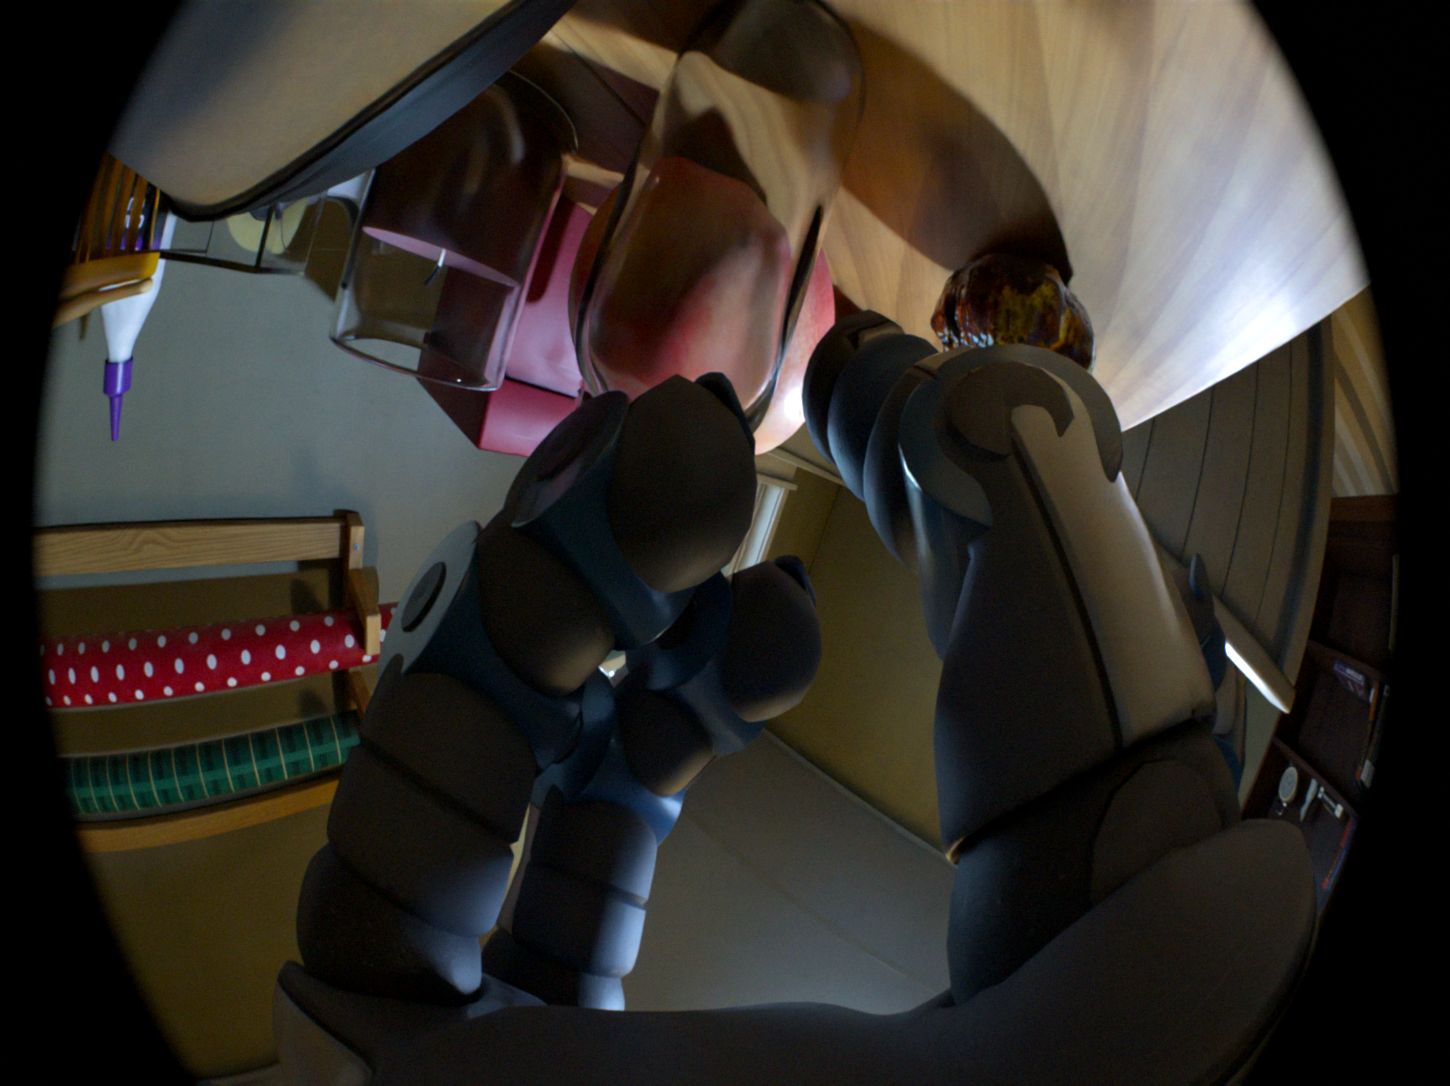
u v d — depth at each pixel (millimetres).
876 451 52
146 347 91
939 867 1988
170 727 155
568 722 55
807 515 1971
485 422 222
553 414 259
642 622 55
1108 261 61
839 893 1670
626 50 80
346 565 360
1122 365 87
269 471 262
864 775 2297
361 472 365
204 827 182
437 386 267
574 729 65
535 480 52
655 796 69
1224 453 202
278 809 305
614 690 67
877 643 2270
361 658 337
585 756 62
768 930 1399
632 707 65
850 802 2309
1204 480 220
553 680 50
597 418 53
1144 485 261
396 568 441
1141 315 64
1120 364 88
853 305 197
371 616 328
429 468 445
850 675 2343
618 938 51
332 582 363
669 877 1471
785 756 2492
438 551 56
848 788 2342
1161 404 83
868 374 58
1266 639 161
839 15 51
